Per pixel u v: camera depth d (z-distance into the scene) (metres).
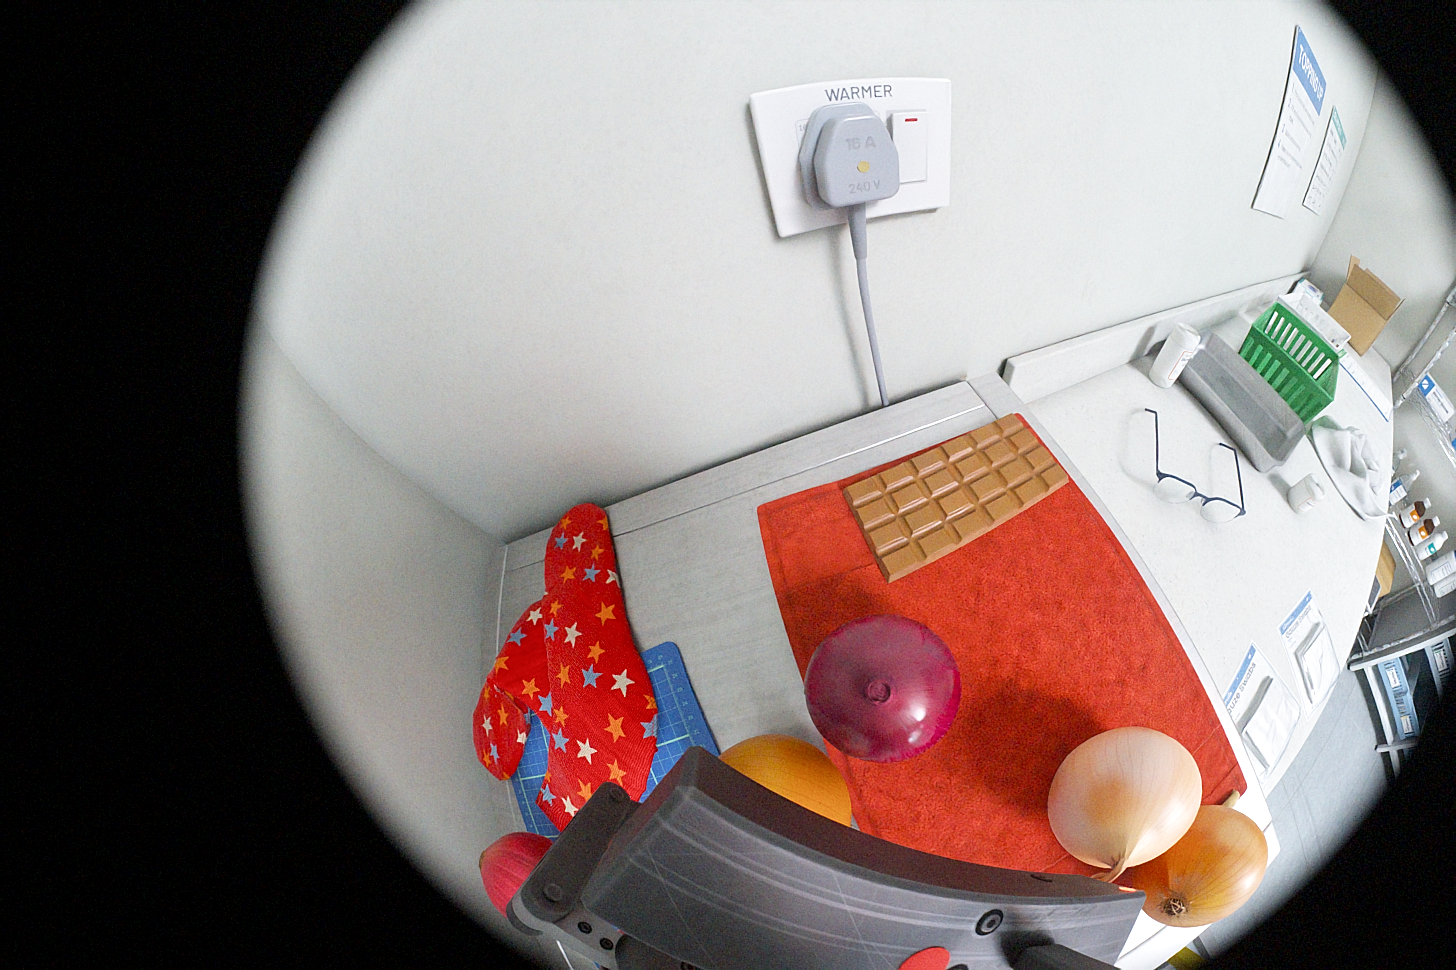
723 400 0.273
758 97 0.120
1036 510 0.227
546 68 0.065
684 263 0.182
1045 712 0.145
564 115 0.089
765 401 0.292
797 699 0.168
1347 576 0.174
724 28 0.091
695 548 0.233
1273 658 0.170
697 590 0.213
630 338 0.201
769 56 0.111
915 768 0.135
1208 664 0.197
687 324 0.213
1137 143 0.199
